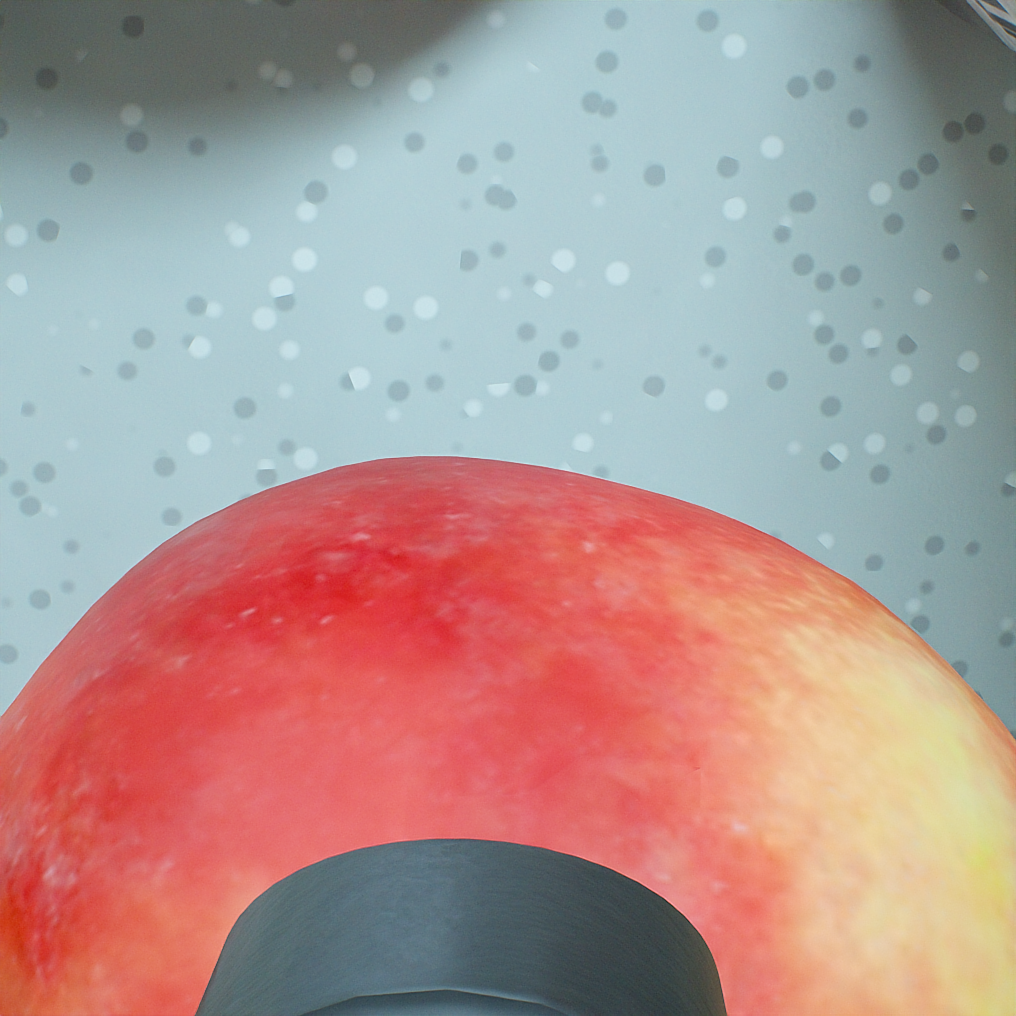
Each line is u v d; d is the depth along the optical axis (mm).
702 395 172
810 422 174
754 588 128
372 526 126
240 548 127
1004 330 173
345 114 162
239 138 161
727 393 173
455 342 169
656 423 173
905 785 118
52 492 170
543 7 160
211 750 114
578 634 119
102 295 165
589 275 168
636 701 116
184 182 162
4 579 172
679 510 138
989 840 120
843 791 115
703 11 161
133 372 167
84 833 114
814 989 109
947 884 116
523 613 119
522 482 134
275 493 136
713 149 165
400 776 111
